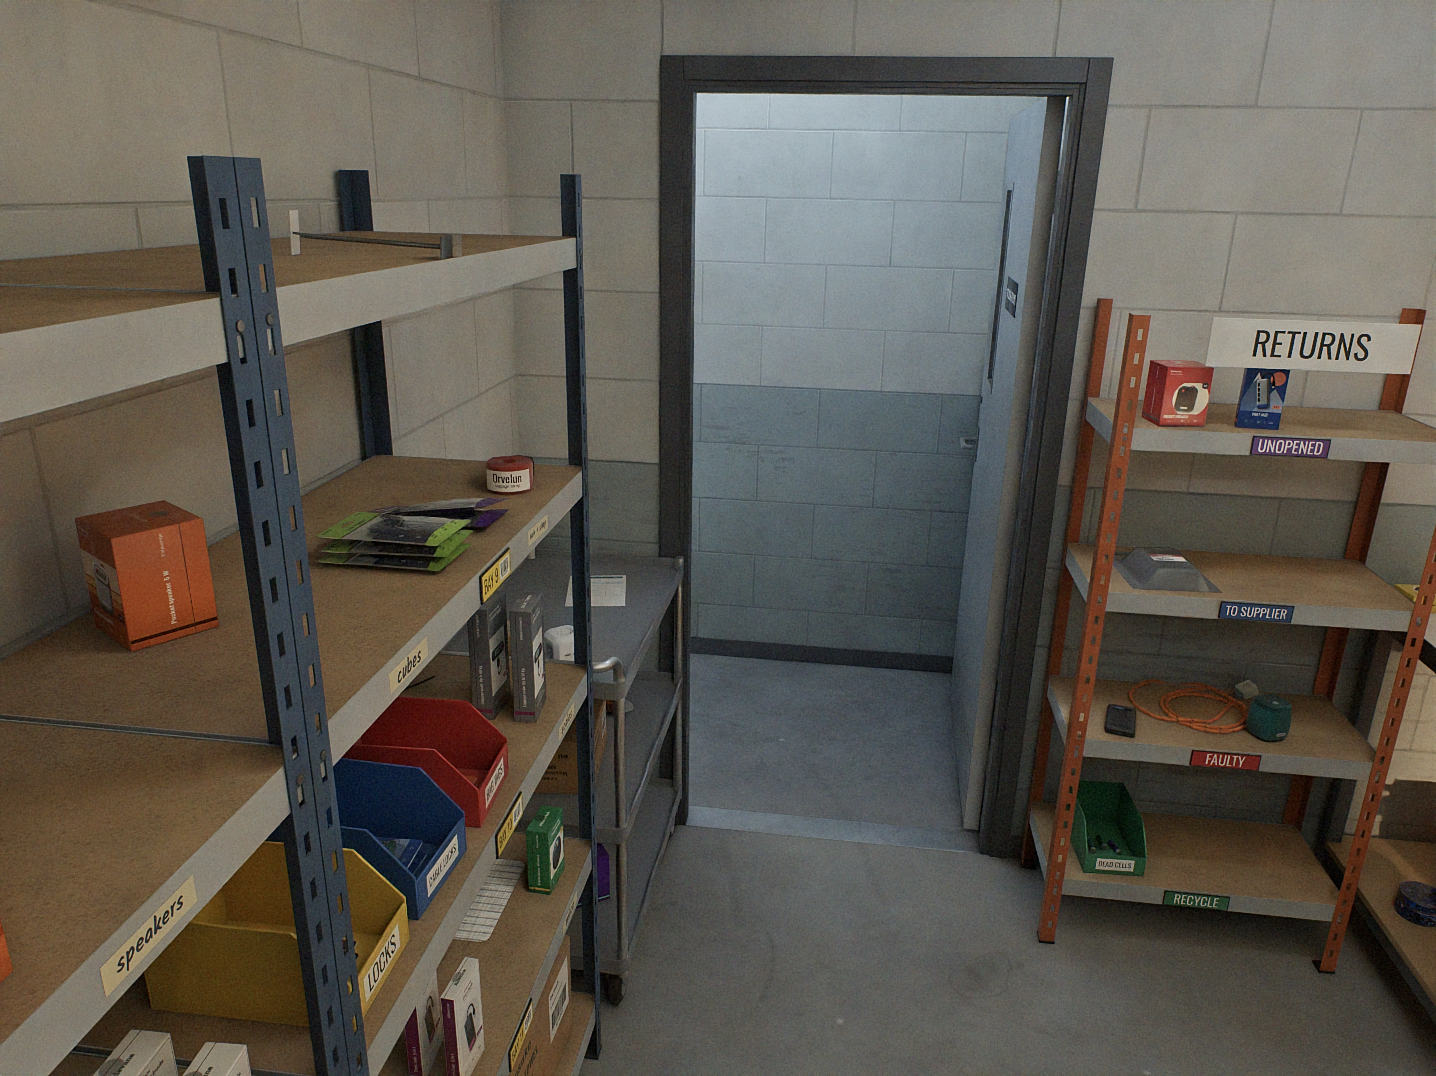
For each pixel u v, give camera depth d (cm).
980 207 355.3
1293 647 268.1
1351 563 254.8
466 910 137.8
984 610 297.4
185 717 97.3
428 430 217.9
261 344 81.6
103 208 120.8
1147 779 285.8
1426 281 236.1
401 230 199.2
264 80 151.2
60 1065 107.6
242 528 86.2
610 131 249.6
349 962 103.7
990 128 346.9
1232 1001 247.4
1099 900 281.8
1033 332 261.8
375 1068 112.1
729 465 397.5
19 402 58.5
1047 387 254.8
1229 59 227.1
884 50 235.8
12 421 109.6
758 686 398.5
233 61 143.6
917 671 413.7
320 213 169.1
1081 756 247.0
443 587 129.6
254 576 87.5
